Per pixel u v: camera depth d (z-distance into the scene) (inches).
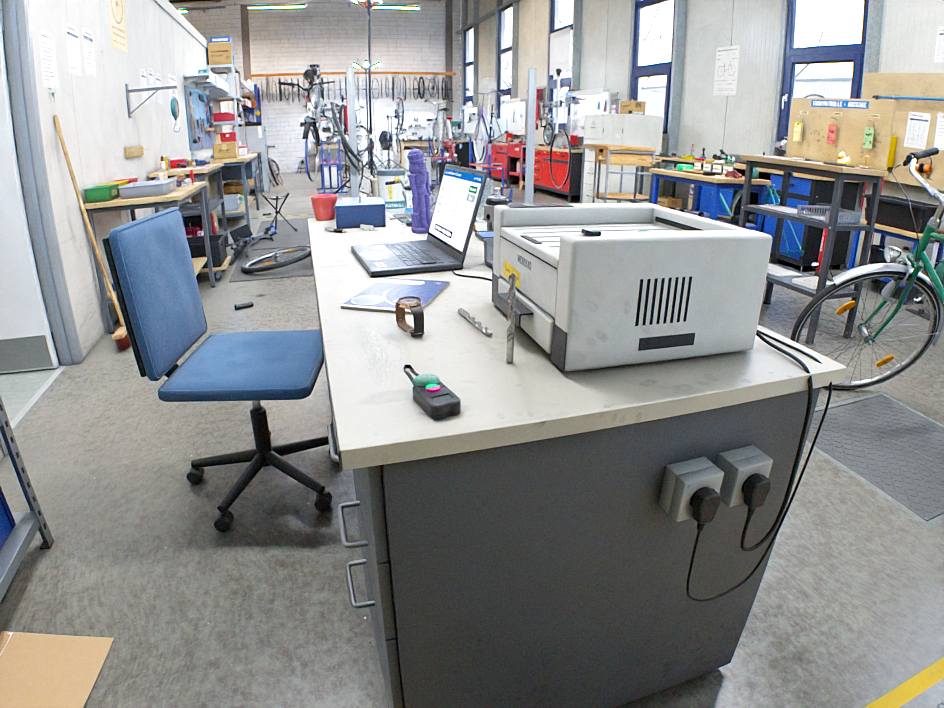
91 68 116.43
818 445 78.25
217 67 300.61
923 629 44.80
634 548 33.21
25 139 88.17
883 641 44.32
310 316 134.40
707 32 246.37
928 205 148.77
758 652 45.21
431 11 603.58
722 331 32.95
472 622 31.47
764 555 35.86
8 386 95.32
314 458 76.36
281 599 52.18
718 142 253.26
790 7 191.61
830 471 71.58
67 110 103.55
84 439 78.75
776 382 30.64
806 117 124.35
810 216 117.95
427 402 26.83
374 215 77.55
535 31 430.51
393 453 24.85
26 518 53.66
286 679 43.53
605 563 32.91
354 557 58.27
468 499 28.00
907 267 77.93
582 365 31.16
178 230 63.79
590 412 27.34
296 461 75.54
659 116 269.98
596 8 338.26
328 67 595.50
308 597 52.63
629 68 305.86
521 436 26.55
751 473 31.19
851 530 59.77
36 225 94.55
